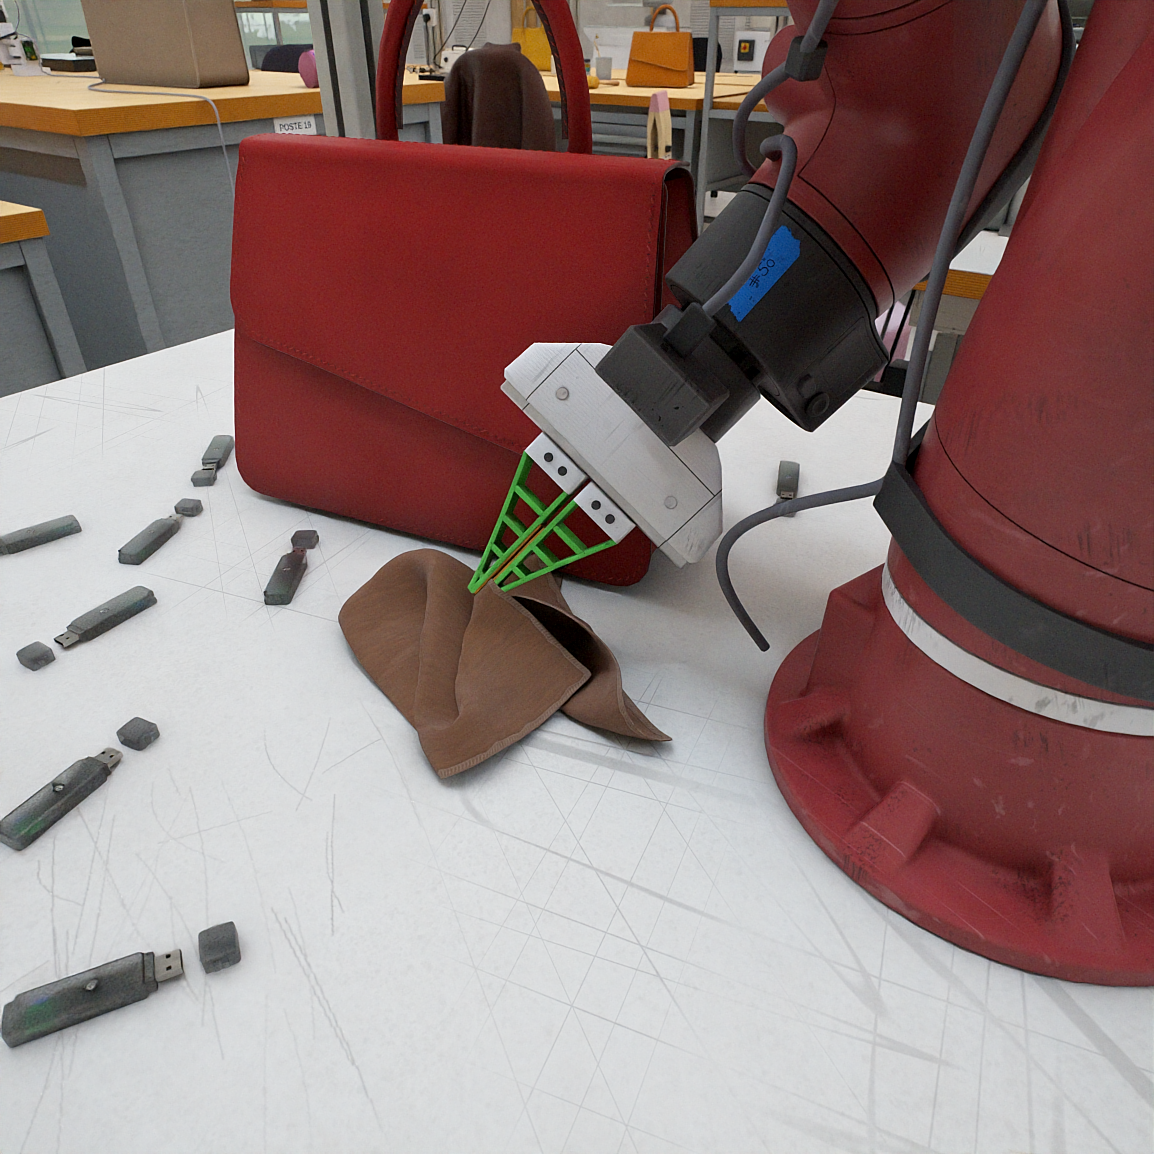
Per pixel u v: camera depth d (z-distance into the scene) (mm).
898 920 306
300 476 541
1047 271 224
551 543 481
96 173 1458
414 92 1946
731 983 286
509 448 460
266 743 378
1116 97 212
